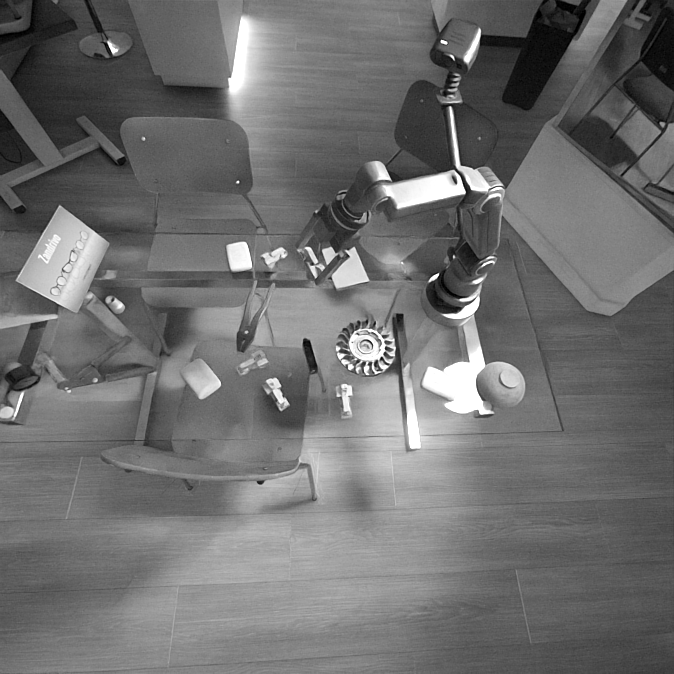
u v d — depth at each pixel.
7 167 2.102
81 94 2.420
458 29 0.726
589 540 1.454
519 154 2.446
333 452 1.540
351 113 2.515
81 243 0.946
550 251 1.988
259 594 1.308
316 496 1.462
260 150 2.297
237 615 1.277
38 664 1.185
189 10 2.126
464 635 1.294
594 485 1.548
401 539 1.414
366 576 1.354
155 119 1.145
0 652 1.189
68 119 2.308
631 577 1.407
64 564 1.307
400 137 1.490
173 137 1.189
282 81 2.622
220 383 0.854
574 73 2.921
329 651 1.250
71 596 1.269
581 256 1.853
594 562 1.421
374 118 2.508
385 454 1.550
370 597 1.326
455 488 1.508
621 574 1.409
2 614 1.234
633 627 1.337
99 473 1.444
